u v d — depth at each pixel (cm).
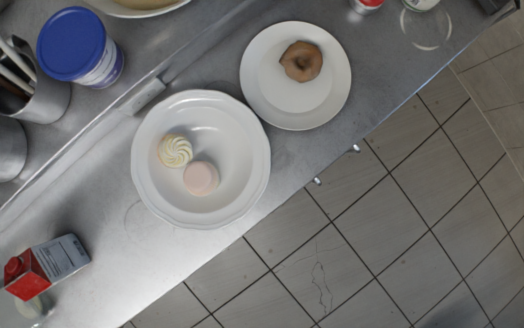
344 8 79.8
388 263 167.5
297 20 79.7
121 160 78.7
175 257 78.1
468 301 166.9
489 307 166.7
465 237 167.9
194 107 75.1
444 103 169.8
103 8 55.4
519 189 168.7
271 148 78.9
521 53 119.5
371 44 79.6
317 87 78.8
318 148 78.9
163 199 74.4
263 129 79.0
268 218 168.1
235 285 167.1
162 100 79.1
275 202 78.5
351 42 79.6
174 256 78.1
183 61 74.5
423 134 169.4
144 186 74.3
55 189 78.5
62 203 78.4
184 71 79.3
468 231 168.0
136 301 77.8
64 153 67.7
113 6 58.4
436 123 169.6
